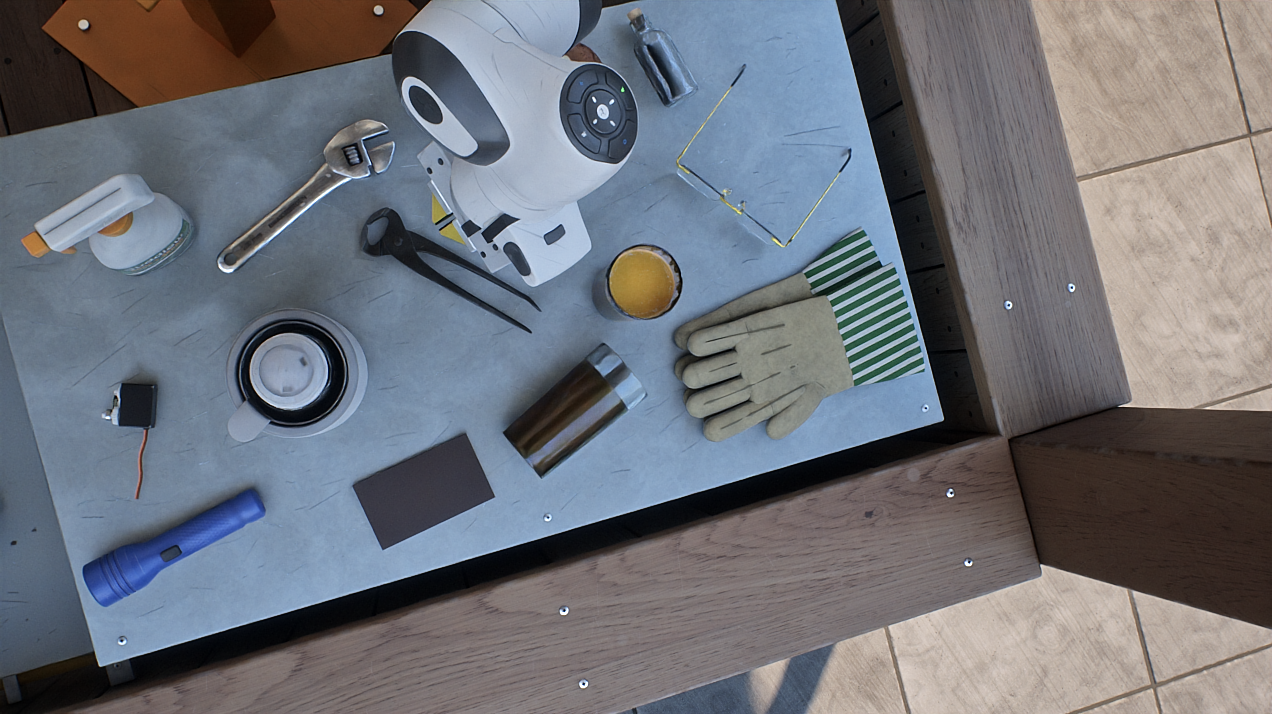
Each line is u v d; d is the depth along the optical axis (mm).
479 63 825
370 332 1168
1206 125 2427
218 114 1148
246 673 1123
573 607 1178
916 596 1240
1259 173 2451
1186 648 2396
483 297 1188
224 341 1144
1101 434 1161
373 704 1142
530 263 956
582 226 984
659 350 1218
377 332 1169
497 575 1327
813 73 1252
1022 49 1273
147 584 1104
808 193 1249
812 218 1249
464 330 1184
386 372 1170
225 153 1148
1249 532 923
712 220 1230
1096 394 1280
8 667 1179
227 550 1141
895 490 1238
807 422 1244
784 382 1206
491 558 1455
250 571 1144
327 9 2114
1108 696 2366
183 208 1140
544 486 1195
